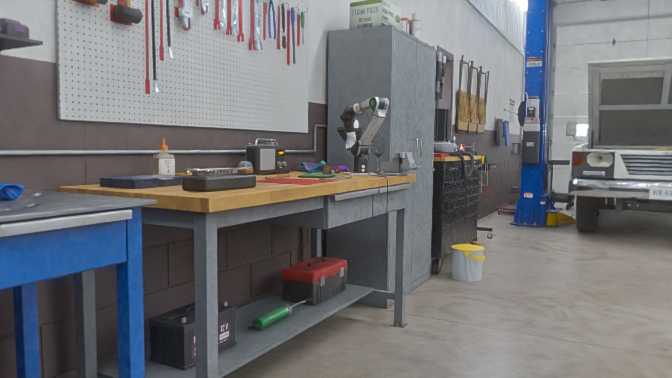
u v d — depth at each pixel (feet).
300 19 10.577
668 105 20.917
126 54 6.908
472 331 9.937
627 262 16.182
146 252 7.432
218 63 8.498
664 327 10.233
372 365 8.335
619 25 38.145
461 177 15.448
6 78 5.611
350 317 10.680
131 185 5.889
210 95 8.370
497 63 27.663
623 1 38.072
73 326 6.460
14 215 3.634
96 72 6.524
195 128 8.189
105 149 6.762
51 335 6.206
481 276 13.931
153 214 5.528
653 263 16.070
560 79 40.271
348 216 7.821
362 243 11.440
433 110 13.410
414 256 12.668
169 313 6.810
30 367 5.589
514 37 31.636
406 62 11.580
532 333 9.855
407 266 12.270
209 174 5.674
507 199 32.042
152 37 7.118
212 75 8.387
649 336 9.731
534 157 23.013
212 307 5.287
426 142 13.043
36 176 5.964
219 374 6.366
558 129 40.573
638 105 21.398
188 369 6.474
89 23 6.400
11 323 5.776
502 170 30.193
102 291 6.812
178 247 7.978
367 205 8.399
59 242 4.033
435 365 8.360
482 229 20.179
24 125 5.812
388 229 11.133
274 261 10.266
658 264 15.934
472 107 22.522
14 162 5.734
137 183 5.905
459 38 21.045
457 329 10.039
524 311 11.192
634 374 8.066
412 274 12.606
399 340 9.434
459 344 9.270
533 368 8.274
